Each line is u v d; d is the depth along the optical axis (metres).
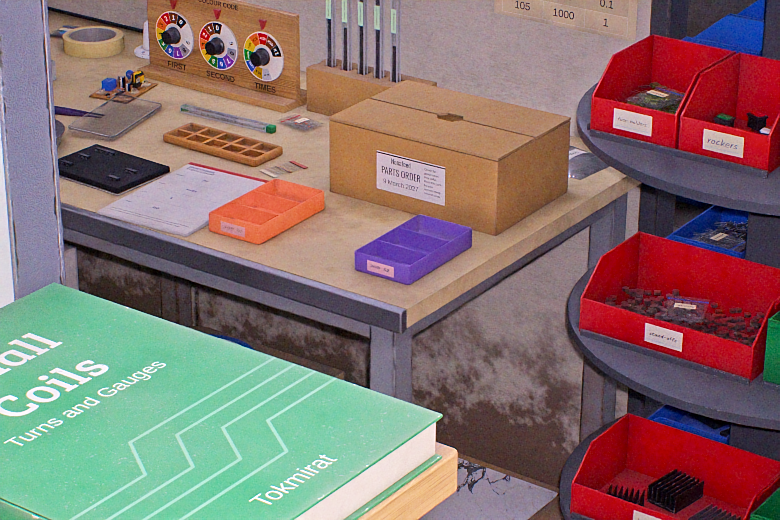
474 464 3.243
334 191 2.767
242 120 3.032
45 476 0.741
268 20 3.057
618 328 2.430
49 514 0.717
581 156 2.863
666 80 2.438
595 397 3.027
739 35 2.503
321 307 2.496
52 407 0.790
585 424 3.056
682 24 2.852
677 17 2.834
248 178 2.802
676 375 2.361
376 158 2.705
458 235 2.607
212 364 0.825
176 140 2.928
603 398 3.019
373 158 2.708
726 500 2.596
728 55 2.357
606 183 2.805
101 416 0.784
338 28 3.177
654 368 2.377
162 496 0.729
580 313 2.456
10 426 0.776
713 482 2.598
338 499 0.743
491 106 2.769
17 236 0.880
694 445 2.596
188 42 3.165
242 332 3.536
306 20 3.210
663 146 2.298
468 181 2.629
